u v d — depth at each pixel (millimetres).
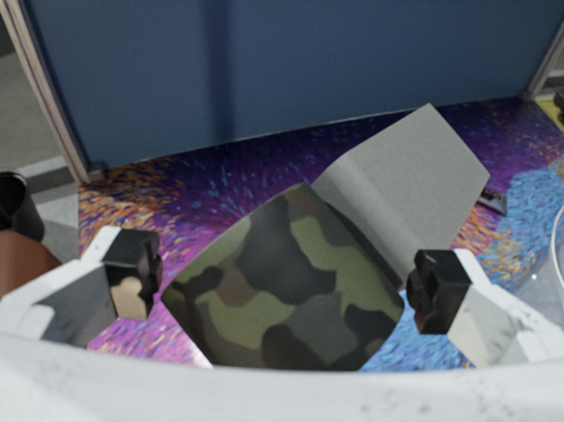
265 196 481
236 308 84
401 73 534
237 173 502
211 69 432
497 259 442
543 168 551
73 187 1597
